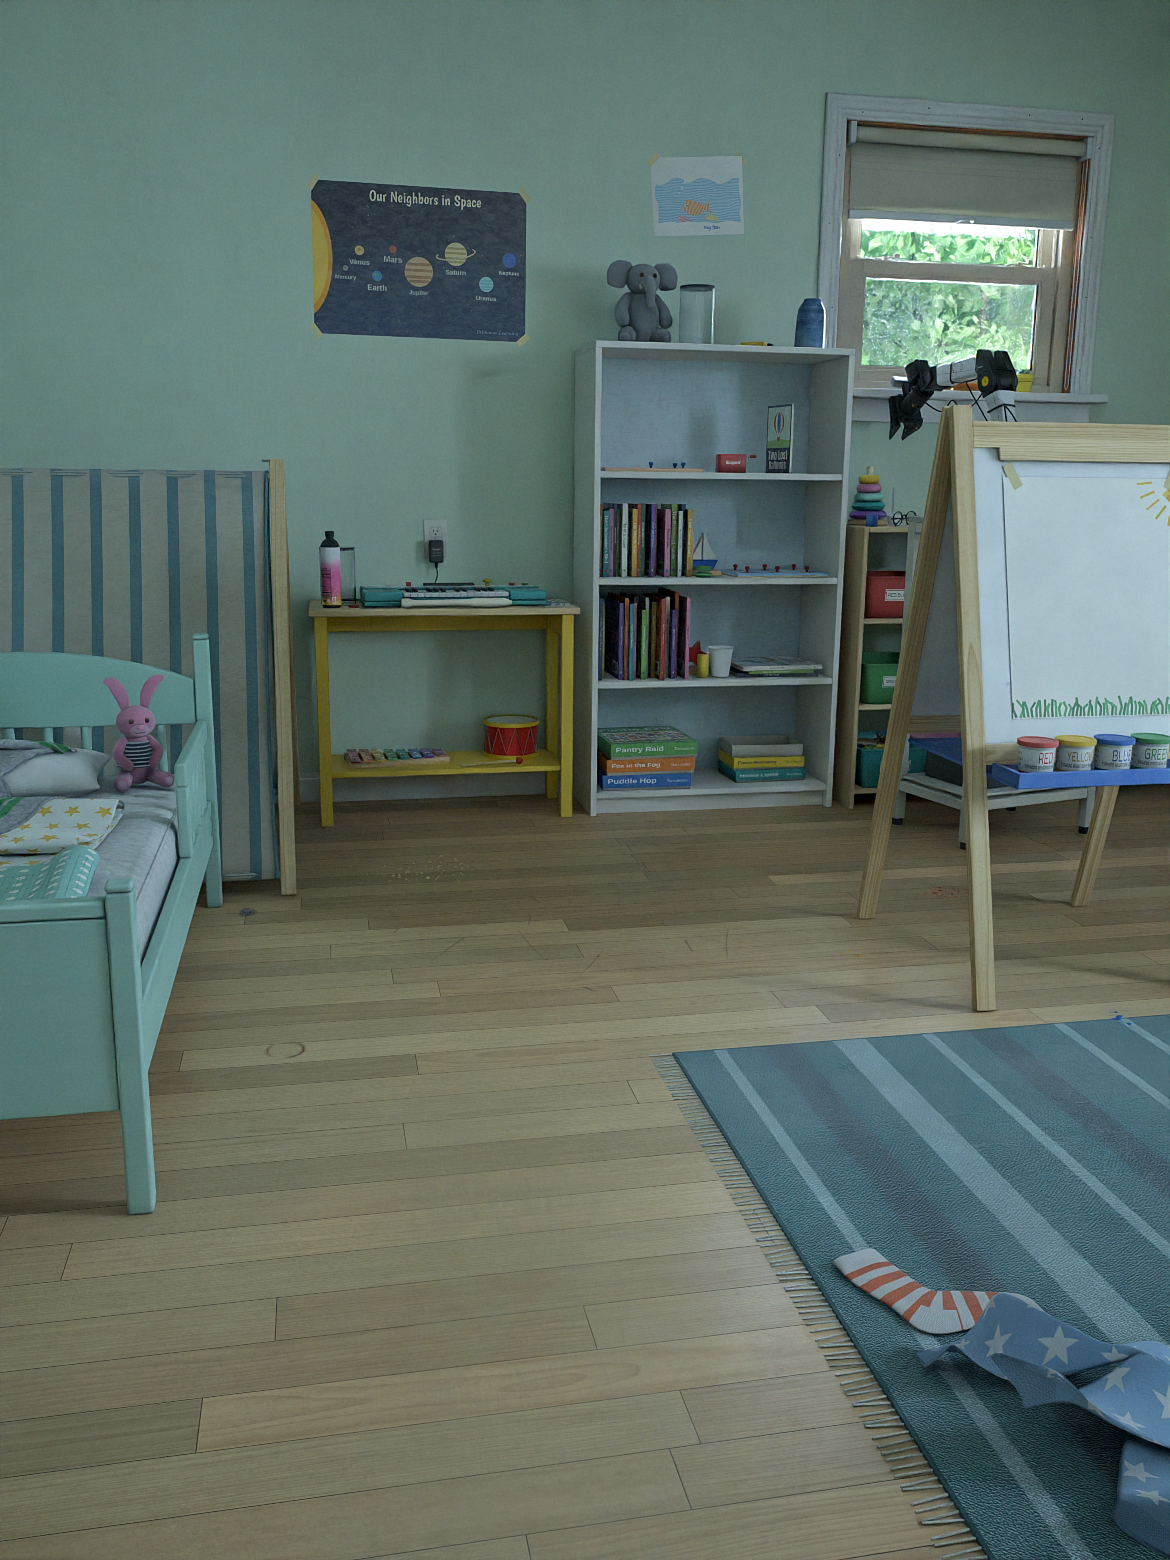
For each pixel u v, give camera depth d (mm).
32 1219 1726
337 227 3685
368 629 3882
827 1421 1366
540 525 3980
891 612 3916
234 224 3632
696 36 3767
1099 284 4149
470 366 3839
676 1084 2130
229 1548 1195
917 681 2732
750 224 3911
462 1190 1808
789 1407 1387
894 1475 1289
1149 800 4153
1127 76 4042
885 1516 1240
